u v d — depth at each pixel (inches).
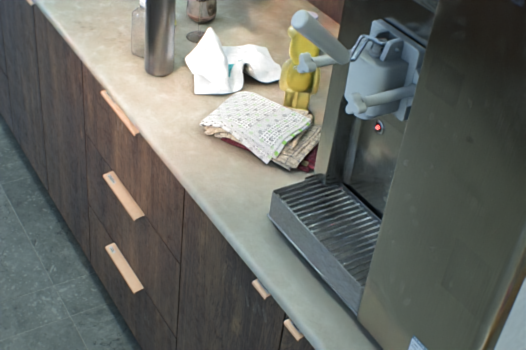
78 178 92.22
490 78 35.29
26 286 99.99
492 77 35.17
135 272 82.06
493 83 35.21
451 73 37.35
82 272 103.00
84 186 90.83
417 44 44.51
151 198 72.02
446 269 41.34
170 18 71.23
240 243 56.47
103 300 99.36
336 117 53.75
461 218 39.32
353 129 54.93
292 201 58.40
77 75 82.28
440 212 40.60
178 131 67.35
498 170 36.29
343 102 52.98
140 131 67.64
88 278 102.23
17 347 92.00
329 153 55.64
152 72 74.26
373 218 55.48
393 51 44.68
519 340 43.09
